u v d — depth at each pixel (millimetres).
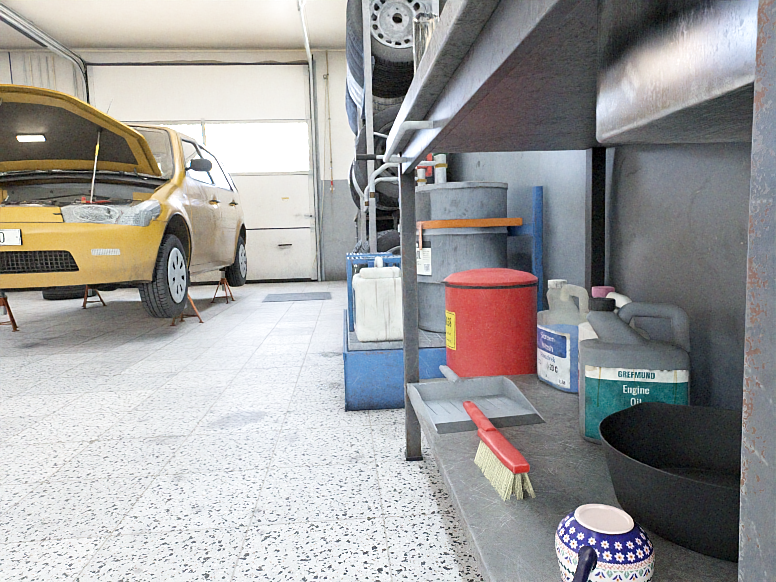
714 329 1100
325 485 1386
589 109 1014
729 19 340
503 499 823
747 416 213
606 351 999
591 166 1482
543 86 844
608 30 490
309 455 1581
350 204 8003
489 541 718
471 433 1107
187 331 3856
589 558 553
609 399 1005
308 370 2603
